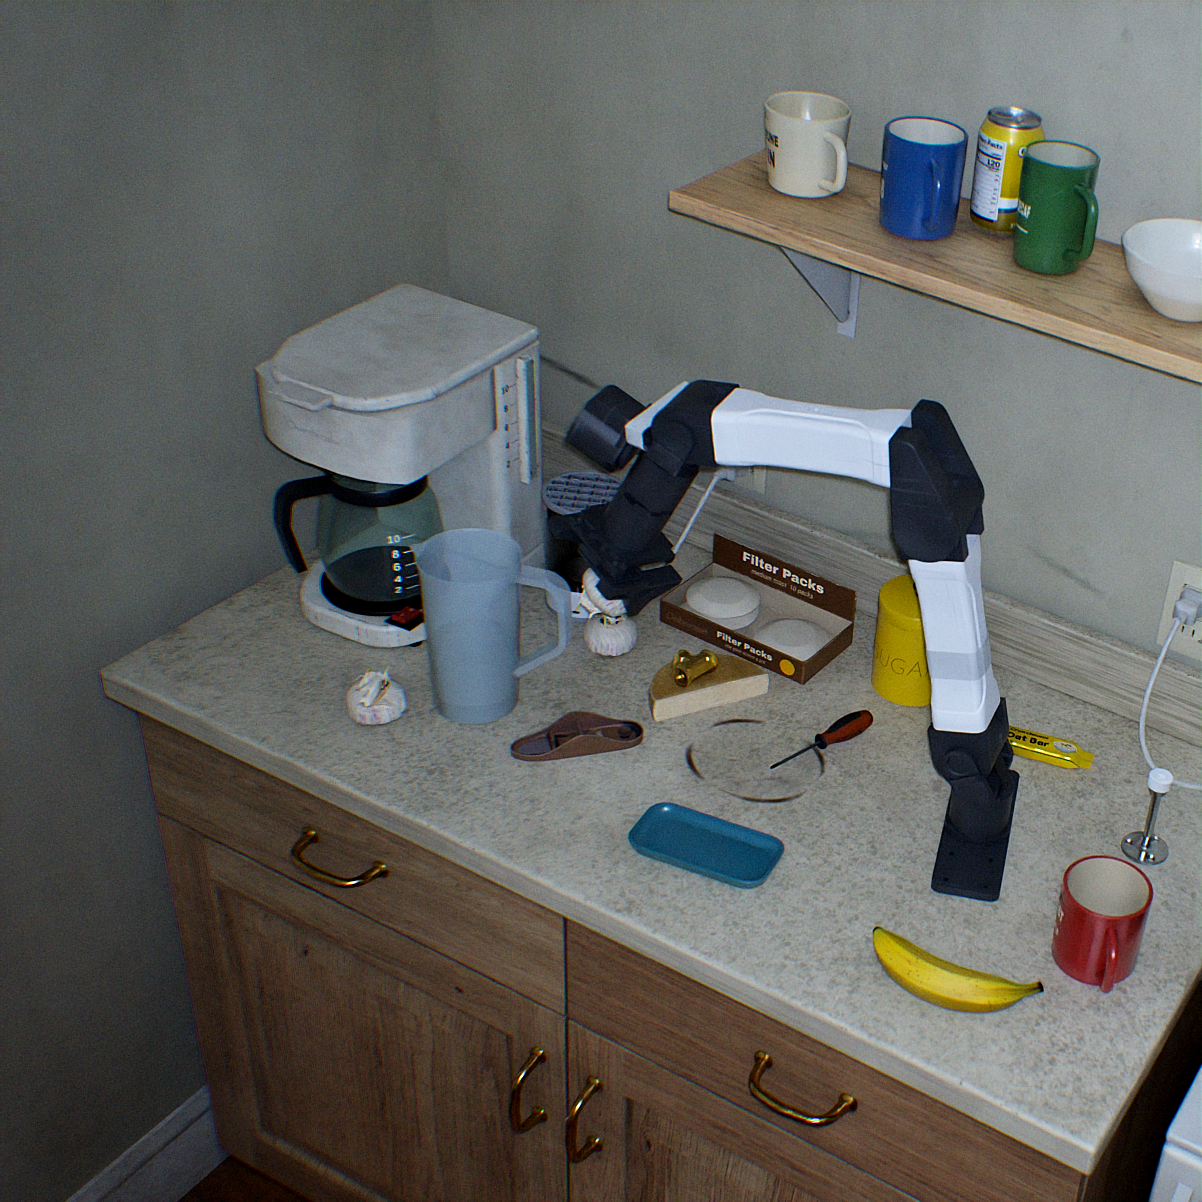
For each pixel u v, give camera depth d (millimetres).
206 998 2142
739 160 1824
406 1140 2083
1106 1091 1541
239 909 2017
